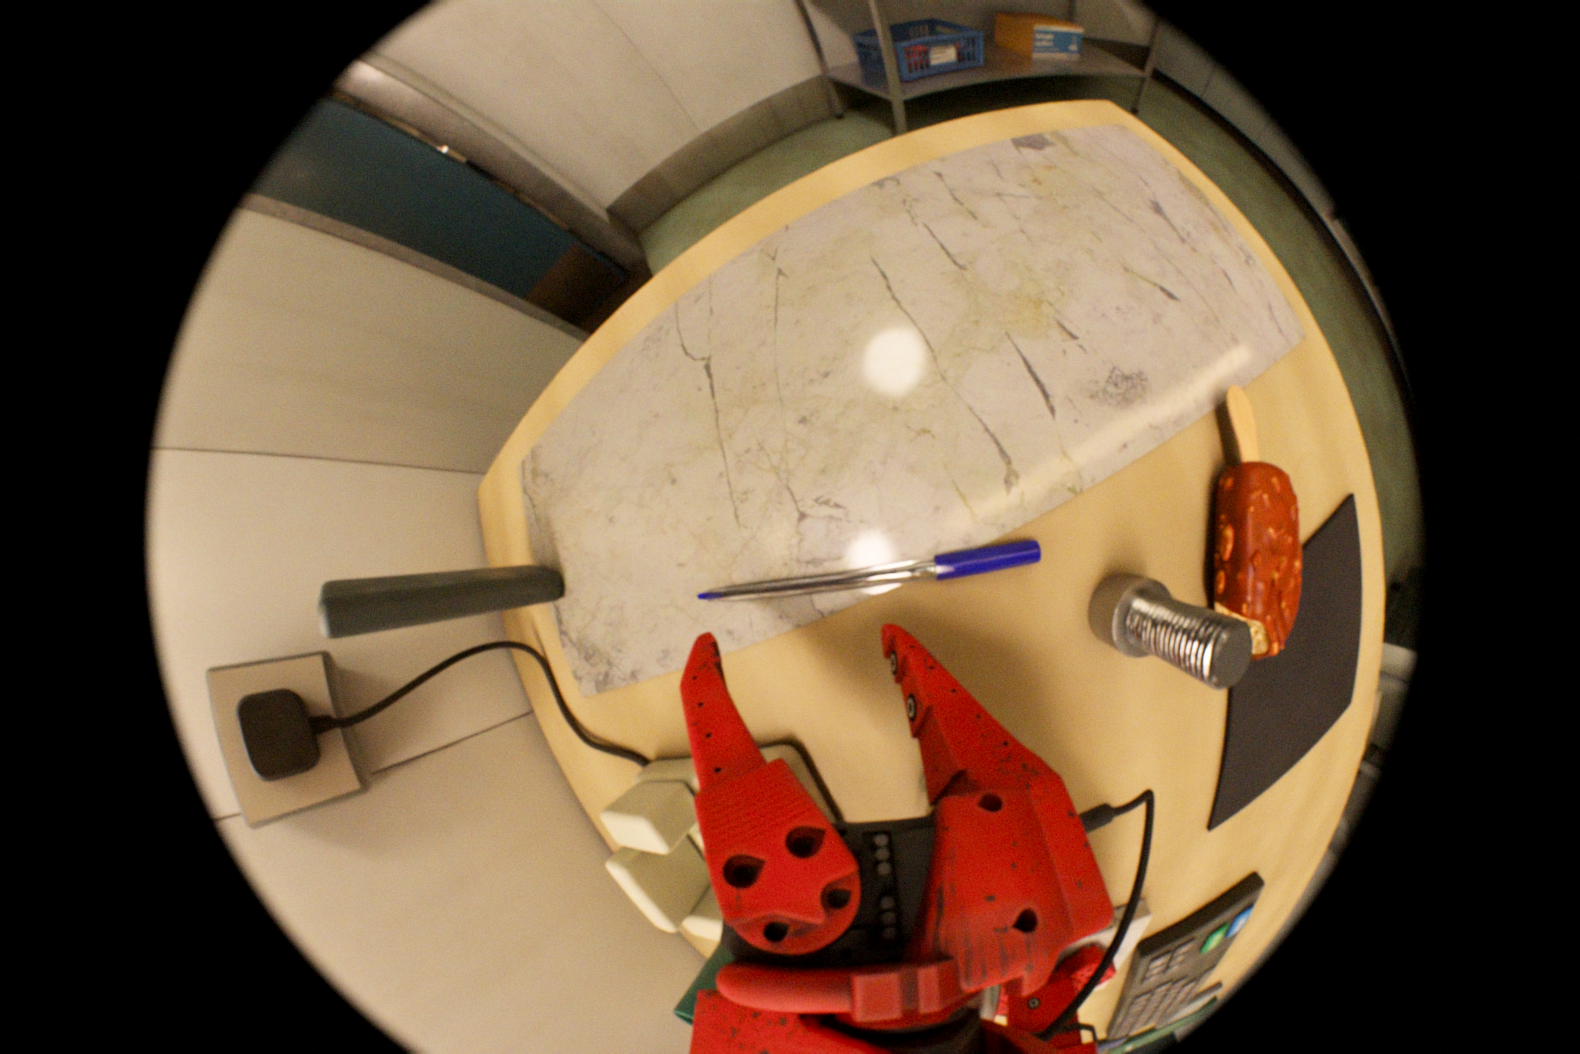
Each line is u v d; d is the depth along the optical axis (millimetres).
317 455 109
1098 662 97
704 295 158
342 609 65
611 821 110
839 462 134
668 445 164
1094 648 98
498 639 241
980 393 113
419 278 214
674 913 96
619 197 936
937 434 120
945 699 73
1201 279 60
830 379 135
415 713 141
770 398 144
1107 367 92
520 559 225
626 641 178
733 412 151
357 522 143
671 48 360
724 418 153
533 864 151
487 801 155
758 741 150
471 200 472
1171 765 75
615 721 188
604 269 1067
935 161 108
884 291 125
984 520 115
